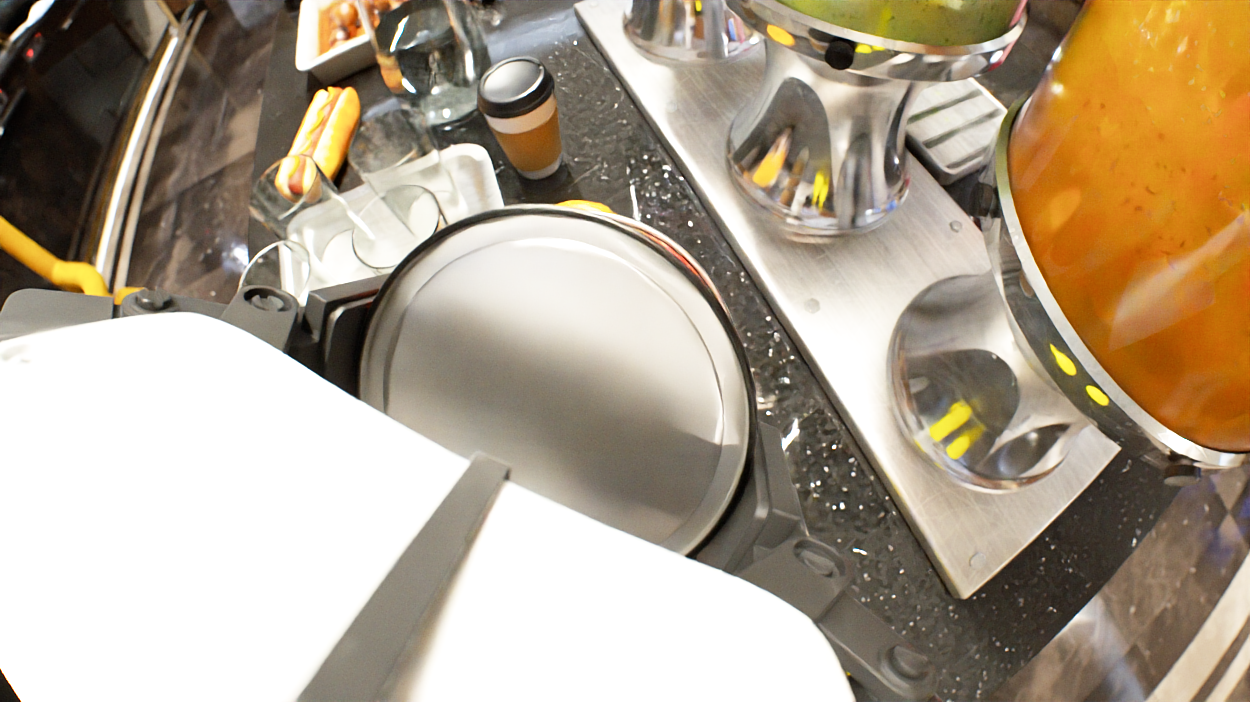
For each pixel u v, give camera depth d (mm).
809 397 363
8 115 1010
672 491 93
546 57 567
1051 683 824
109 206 1647
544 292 92
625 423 93
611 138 496
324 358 82
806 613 58
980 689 245
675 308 92
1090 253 138
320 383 53
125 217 1604
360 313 89
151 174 1737
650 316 92
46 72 1266
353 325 88
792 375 372
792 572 66
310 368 80
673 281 92
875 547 305
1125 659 816
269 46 2194
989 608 275
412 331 92
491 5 636
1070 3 2347
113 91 1793
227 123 1876
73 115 1455
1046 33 2144
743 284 412
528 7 628
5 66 986
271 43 2208
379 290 89
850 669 57
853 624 65
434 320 92
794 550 72
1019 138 184
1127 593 910
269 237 441
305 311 80
